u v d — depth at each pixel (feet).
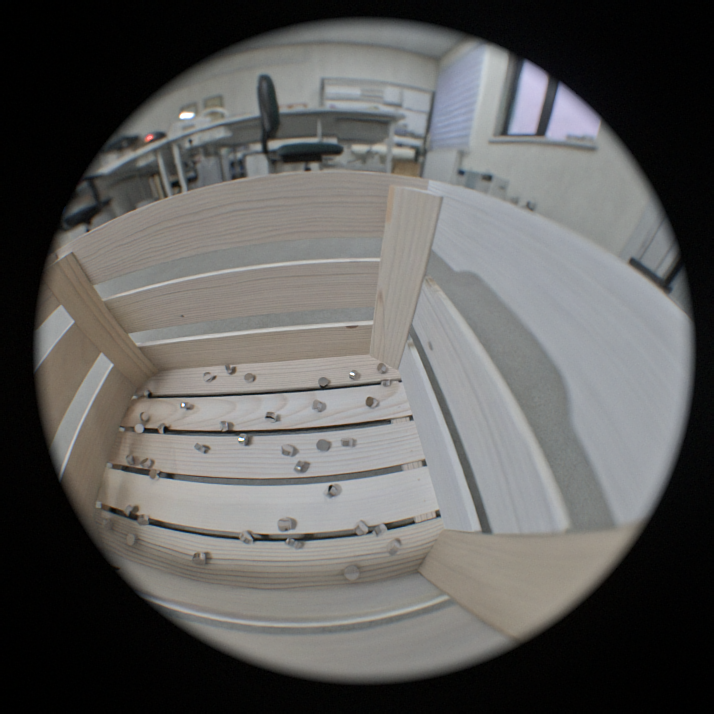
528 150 4.081
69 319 1.278
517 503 0.293
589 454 0.175
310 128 4.756
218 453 0.697
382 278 0.766
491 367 0.412
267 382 0.959
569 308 0.212
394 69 6.617
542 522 0.226
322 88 6.912
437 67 6.321
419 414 0.813
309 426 0.830
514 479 0.312
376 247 2.396
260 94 1.895
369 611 0.283
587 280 0.178
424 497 0.657
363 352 1.104
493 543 0.307
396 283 0.746
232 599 0.294
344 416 0.874
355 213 0.588
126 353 0.715
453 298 1.704
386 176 0.510
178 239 0.504
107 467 0.507
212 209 0.475
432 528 0.578
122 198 4.436
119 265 0.473
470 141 6.637
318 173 0.478
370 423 0.919
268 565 0.456
